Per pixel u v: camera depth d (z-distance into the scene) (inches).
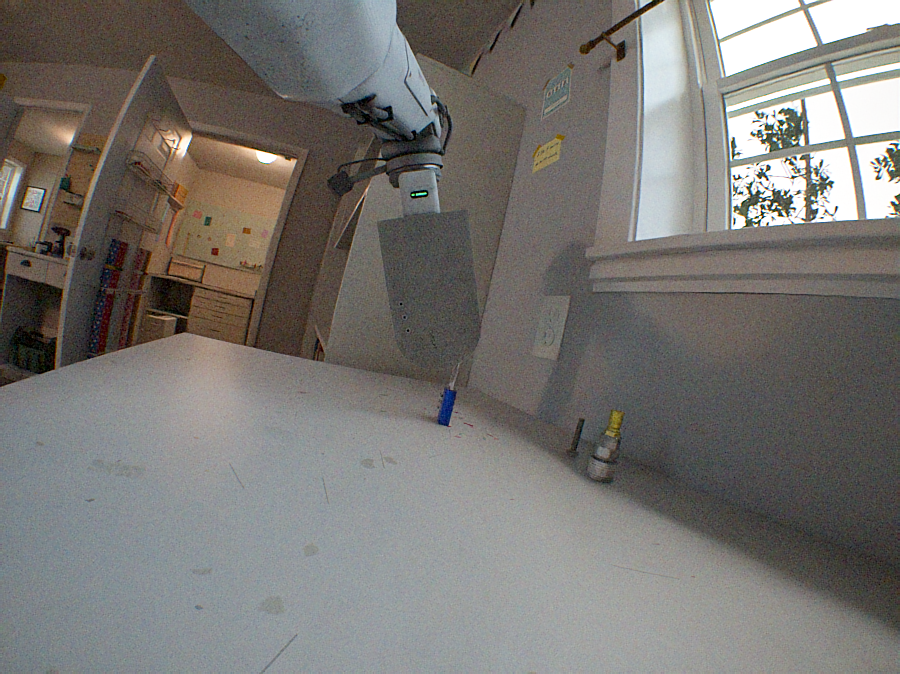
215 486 5.46
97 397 6.50
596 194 21.16
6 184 92.63
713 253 12.76
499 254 31.71
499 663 3.16
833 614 2.92
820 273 8.01
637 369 16.15
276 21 3.26
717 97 18.70
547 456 13.53
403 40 6.84
